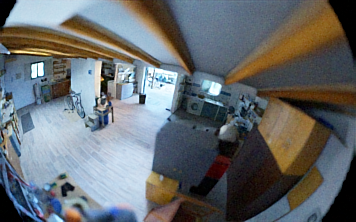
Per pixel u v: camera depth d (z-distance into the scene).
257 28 0.375
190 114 5.816
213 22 0.492
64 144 2.134
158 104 6.237
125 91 5.845
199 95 5.627
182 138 1.331
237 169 2.003
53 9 0.168
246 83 1.754
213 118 5.600
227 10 0.352
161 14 0.487
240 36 0.523
